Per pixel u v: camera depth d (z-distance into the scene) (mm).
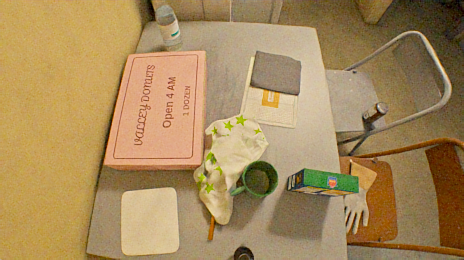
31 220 326
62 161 414
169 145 498
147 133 509
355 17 1849
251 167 510
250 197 519
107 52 560
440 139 601
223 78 663
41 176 355
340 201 521
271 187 495
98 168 552
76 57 437
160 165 488
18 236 297
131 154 488
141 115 528
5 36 265
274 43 724
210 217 507
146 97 548
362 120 913
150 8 818
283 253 475
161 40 727
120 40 622
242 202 521
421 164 1293
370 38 1742
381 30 1795
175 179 541
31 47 314
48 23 343
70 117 435
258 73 657
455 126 1412
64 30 387
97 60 518
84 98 480
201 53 606
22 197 310
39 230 342
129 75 576
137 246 472
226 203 492
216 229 496
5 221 276
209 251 476
